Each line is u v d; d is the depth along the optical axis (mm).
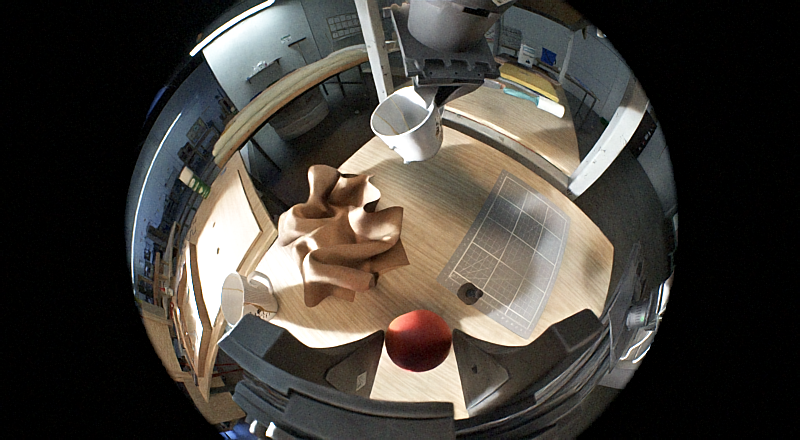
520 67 537
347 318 208
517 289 192
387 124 211
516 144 316
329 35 2742
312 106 1637
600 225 869
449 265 221
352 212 179
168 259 479
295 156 1622
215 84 2314
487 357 53
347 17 2439
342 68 809
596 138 1360
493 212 242
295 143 1748
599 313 131
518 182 258
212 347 168
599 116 1800
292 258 254
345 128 1680
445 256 229
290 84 692
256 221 289
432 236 243
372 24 201
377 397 153
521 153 305
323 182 237
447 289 211
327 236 204
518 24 1479
